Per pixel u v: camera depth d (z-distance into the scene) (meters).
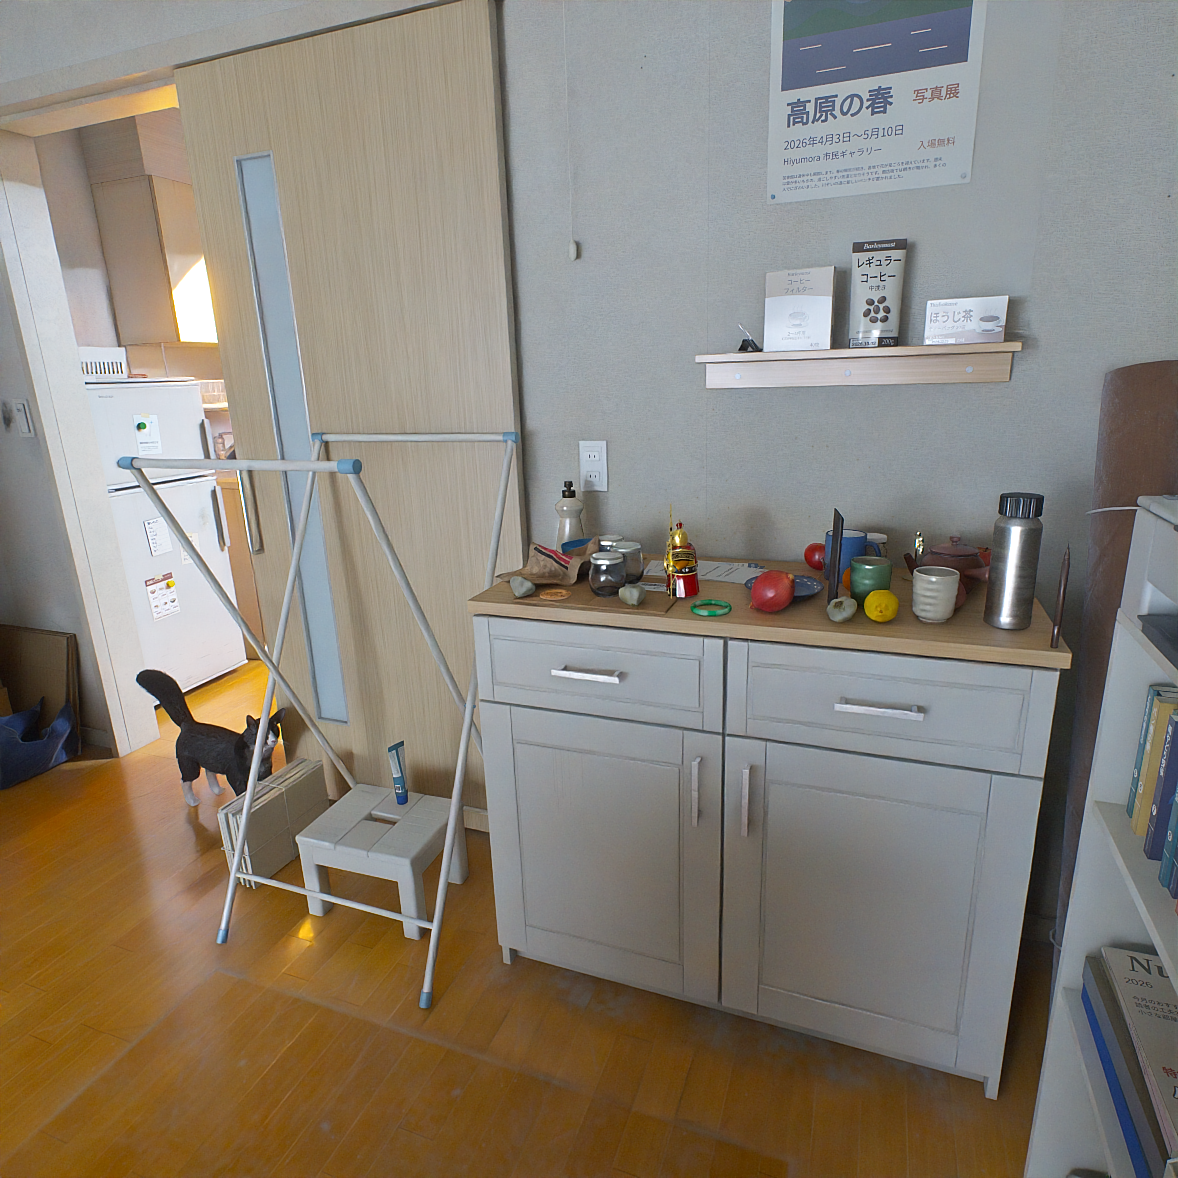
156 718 2.908
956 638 1.128
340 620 2.077
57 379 2.322
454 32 1.540
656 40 1.453
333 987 1.586
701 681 1.269
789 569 1.544
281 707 2.253
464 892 1.866
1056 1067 1.079
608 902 1.465
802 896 1.306
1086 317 1.325
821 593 1.373
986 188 1.327
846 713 1.190
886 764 1.188
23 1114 1.329
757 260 1.493
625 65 1.484
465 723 1.610
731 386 1.561
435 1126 1.284
